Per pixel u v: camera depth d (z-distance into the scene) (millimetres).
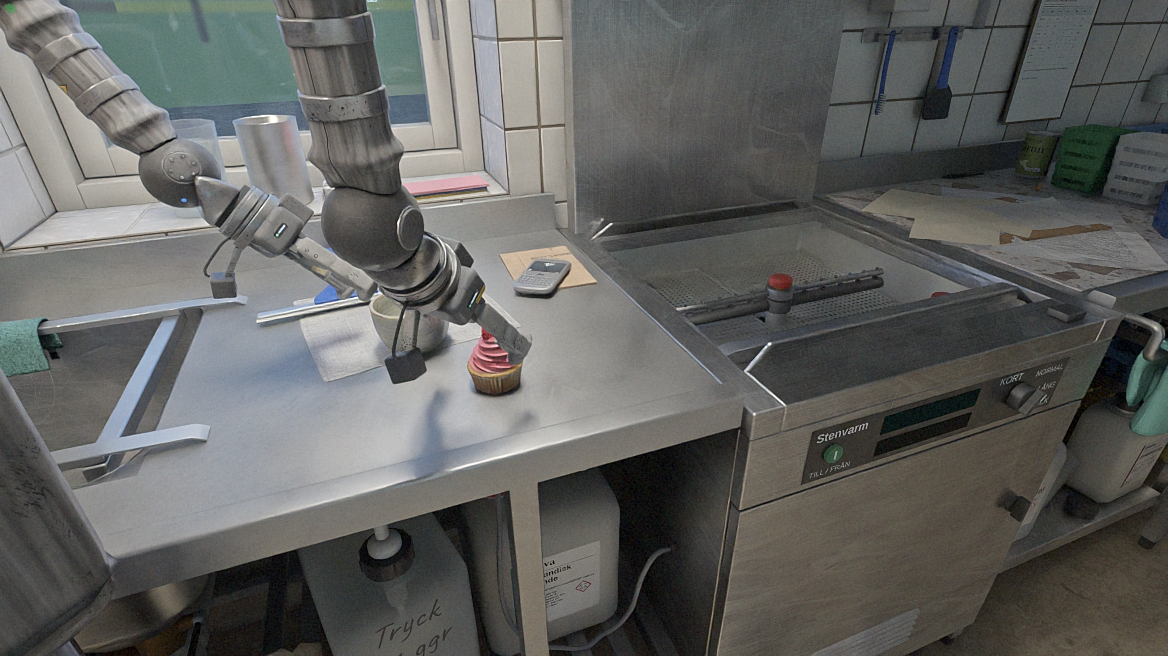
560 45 1053
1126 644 1287
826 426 702
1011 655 1268
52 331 818
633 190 1178
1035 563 1476
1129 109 1708
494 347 664
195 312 908
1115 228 1154
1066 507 1410
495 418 639
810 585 863
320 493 521
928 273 1086
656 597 1045
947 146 1510
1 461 250
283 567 1104
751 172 1262
